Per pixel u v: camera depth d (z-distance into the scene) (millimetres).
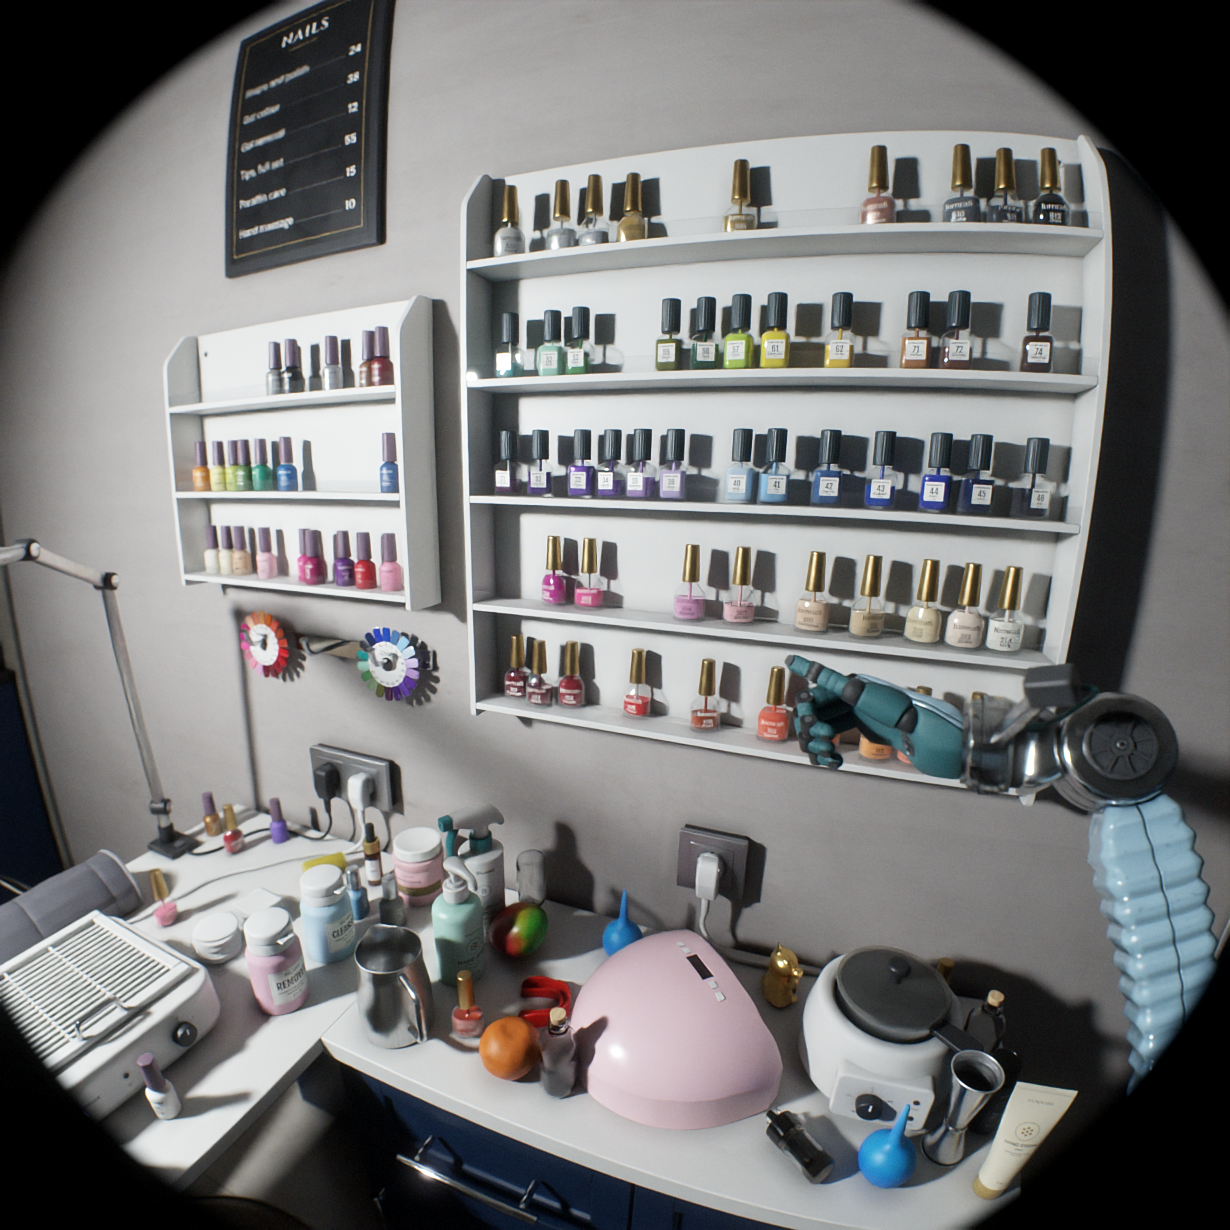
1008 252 518
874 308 575
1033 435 549
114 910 757
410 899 849
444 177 709
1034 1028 678
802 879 747
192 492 884
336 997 683
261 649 958
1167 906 284
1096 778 321
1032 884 647
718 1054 549
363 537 811
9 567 1285
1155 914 287
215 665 1052
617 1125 545
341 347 800
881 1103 510
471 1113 562
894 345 576
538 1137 536
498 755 870
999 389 550
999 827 649
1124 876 301
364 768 937
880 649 591
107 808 1329
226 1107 526
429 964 746
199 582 958
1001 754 353
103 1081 474
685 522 689
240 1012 646
